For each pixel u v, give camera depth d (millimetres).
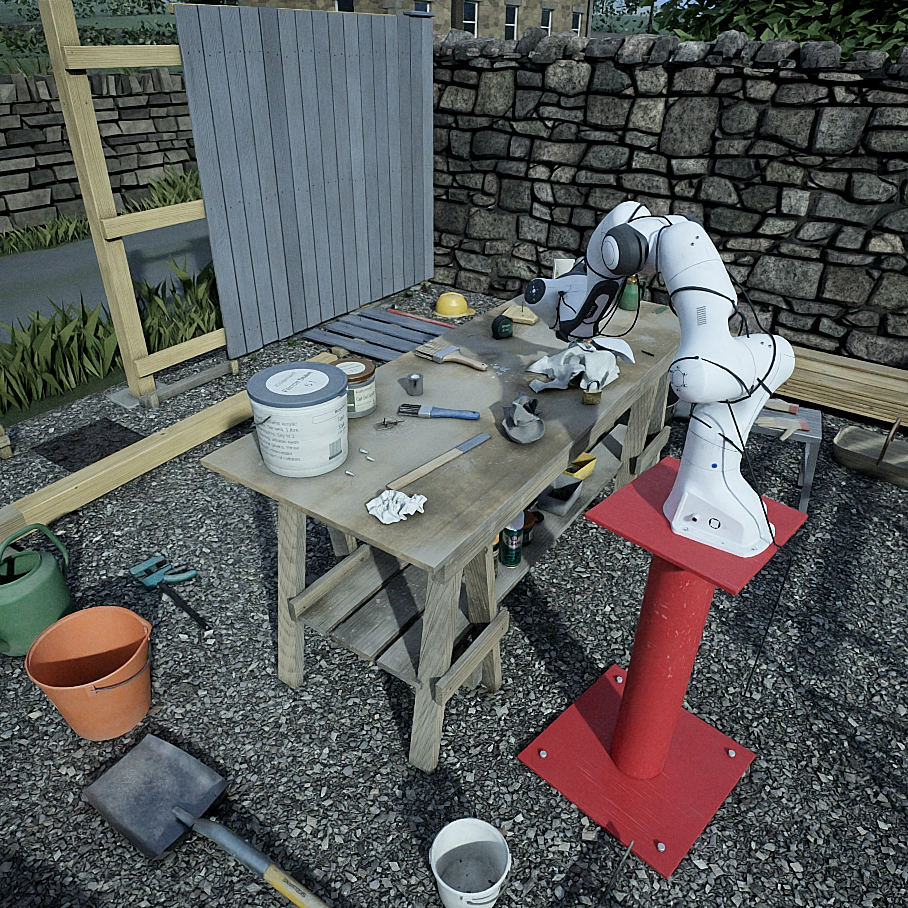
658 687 1620
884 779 1815
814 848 1657
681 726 1947
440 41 4689
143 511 2821
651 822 1700
